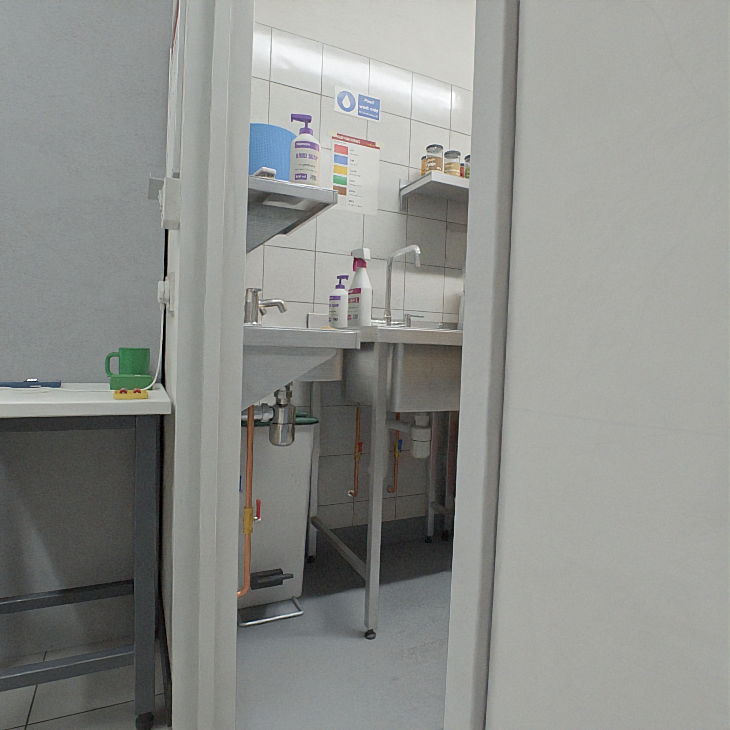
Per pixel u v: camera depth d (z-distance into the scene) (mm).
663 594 77
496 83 110
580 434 93
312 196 1084
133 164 1287
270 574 1513
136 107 1282
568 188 96
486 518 113
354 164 1907
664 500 78
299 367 1124
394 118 1974
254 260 1757
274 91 1756
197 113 922
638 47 83
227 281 963
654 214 80
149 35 1286
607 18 88
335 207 1881
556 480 98
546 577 100
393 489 2002
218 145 931
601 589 88
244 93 958
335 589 1654
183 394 938
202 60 920
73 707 1063
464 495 119
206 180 936
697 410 73
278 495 1528
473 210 117
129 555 1331
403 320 1935
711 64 72
